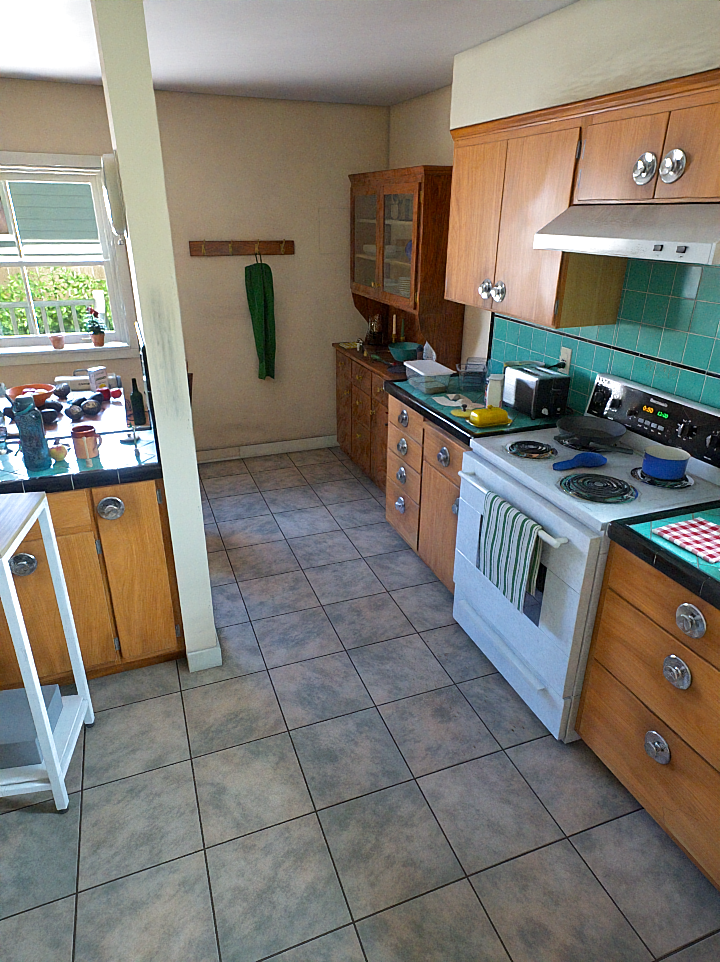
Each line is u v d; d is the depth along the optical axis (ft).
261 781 6.748
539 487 6.780
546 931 5.404
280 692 7.969
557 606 6.621
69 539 7.125
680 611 5.306
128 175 5.921
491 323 10.893
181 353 6.714
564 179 7.320
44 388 11.309
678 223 5.677
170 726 7.452
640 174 6.185
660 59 5.848
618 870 5.898
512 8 6.937
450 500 9.046
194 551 7.682
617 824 6.326
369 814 6.393
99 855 6.002
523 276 8.288
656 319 7.560
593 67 6.612
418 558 11.027
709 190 5.617
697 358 7.100
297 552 11.195
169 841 6.125
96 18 5.634
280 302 14.303
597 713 6.568
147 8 7.045
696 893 5.723
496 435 8.199
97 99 11.687
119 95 5.667
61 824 6.298
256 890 5.696
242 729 7.410
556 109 7.267
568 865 5.932
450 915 5.510
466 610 8.468
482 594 8.129
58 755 6.465
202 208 12.990
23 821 6.332
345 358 14.280
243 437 15.247
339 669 8.369
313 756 7.052
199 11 7.113
